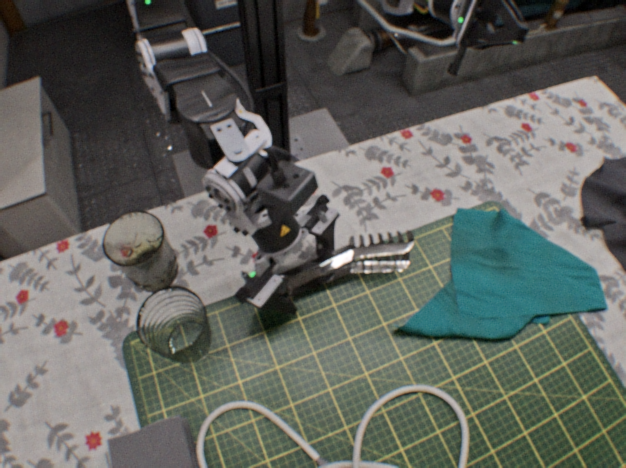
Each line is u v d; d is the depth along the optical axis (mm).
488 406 519
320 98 1927
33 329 568
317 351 557
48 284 604
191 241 643
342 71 1980
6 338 560
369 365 548
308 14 2045
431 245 638
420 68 1807
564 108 799
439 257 627
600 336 566
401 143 743
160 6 519
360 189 692
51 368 541
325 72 2020
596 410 511
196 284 607
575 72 2072
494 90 1975
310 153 1143
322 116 1213
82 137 1814
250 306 588
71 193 1575
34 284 604
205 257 629
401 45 2091
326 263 575
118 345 560
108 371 542
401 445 498
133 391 527
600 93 827
